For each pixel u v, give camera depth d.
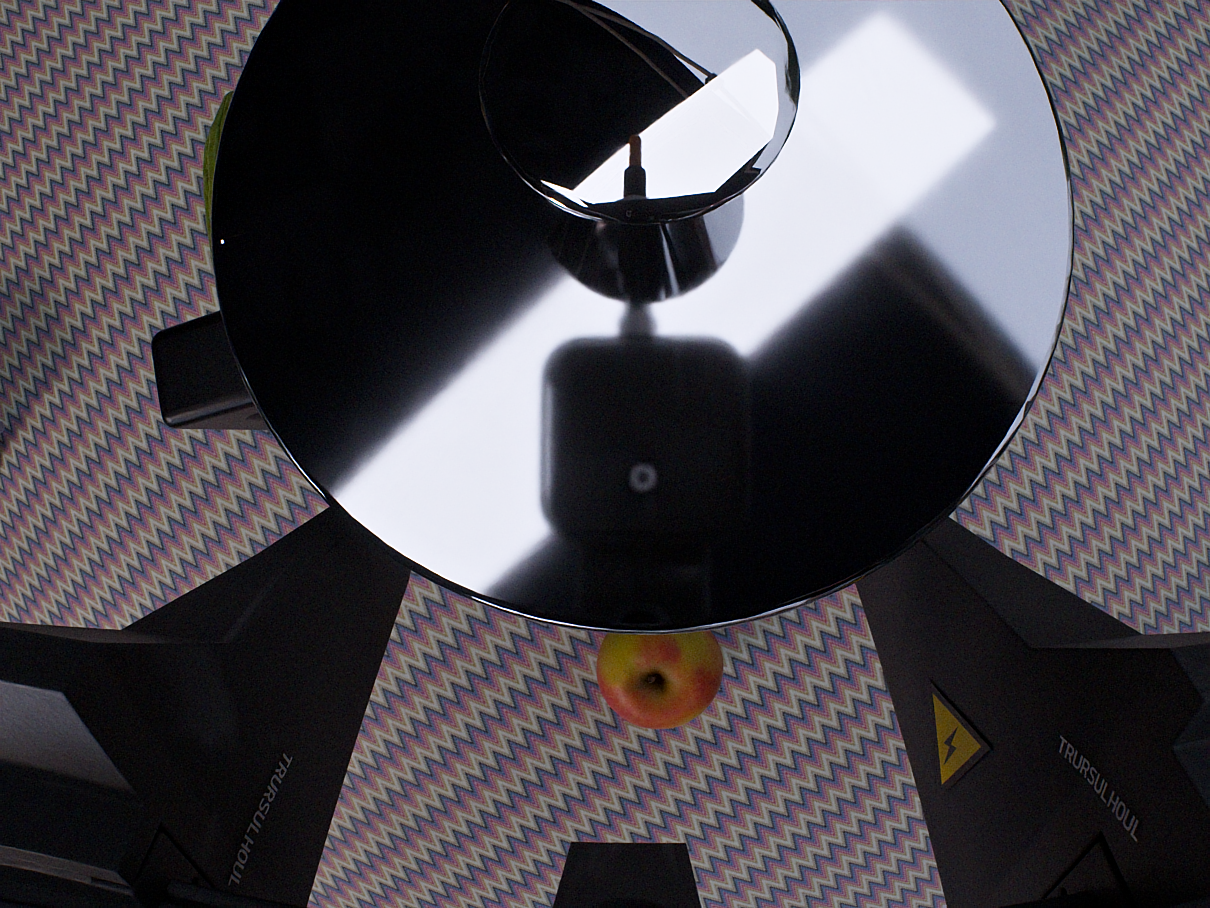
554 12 0.059
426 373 0.080
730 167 0.058
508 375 0.079
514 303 0.079
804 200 0.077
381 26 0.080
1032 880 0.065
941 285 0.076
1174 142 0.353
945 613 0.089
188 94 0.365
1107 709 0.057
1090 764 0.059
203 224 0.369
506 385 0.079
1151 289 0.358
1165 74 0.350
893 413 0.077
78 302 0.373
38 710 0.051
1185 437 0.362
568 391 0.079
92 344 0.374
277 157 0.081
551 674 0.378
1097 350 0.361
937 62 0.076
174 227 0.370
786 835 0.380
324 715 0.095
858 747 0.376
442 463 0.080
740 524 0.078
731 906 0.383
